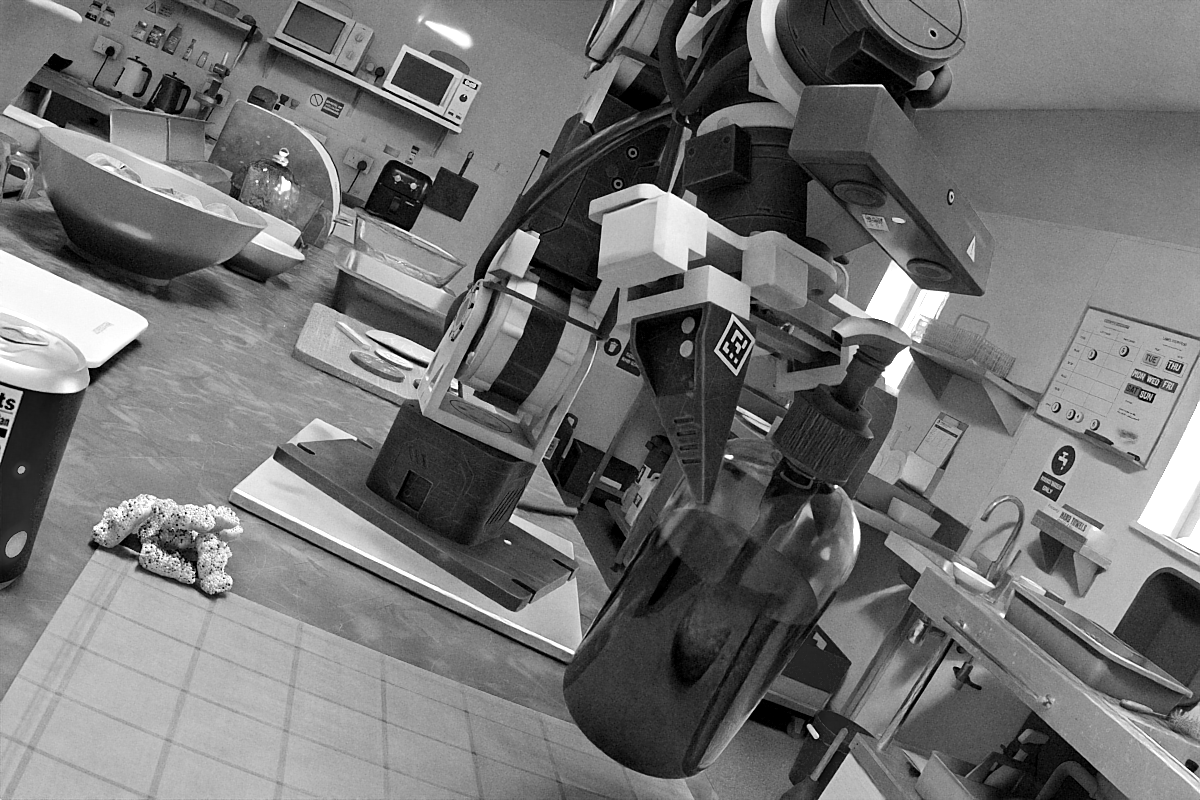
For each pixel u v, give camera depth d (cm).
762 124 36.8
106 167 88.6
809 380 40.1
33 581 36.2
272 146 174.7
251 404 72.5
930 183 33.1
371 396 93.3
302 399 80.6
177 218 83.8
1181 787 155.9
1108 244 324.4
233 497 53.6
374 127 533.5
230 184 172.1
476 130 542.9
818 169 31.7
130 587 39.8
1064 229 351.3
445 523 60.3
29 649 32.1
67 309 64.6
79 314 65.0
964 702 306.8
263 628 42.6
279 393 78.9
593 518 541.1
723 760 317.4
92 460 49.4
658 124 56.3
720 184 36.9
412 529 58.8
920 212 32.8
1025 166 390.4
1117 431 288.6
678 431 33.2
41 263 79.0
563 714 49.5
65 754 28.1
